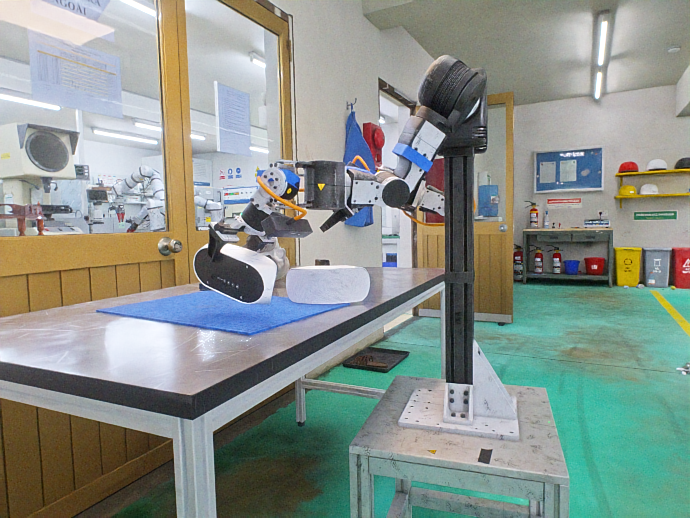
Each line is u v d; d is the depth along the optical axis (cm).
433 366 289.3
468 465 84.4
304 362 74.7
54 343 74.4
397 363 293.4
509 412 99.9
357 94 319.6
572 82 570.2
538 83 571.0
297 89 253.3
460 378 102.9
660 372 268.3
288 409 227.3
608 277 596.8
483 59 481.2
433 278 148.5
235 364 60.8
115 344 72.9
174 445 53.1
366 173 87.5
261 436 198.9
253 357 63.9
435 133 86.1
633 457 174.2
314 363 77.6
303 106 258.9
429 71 83.5
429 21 386.7
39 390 63.4
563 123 652.1
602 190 635.6
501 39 429.0
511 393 117.5
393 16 329.3
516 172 686.3
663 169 581.5
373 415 106.1
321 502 150.7
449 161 101.0
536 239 680.1
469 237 99.9
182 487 53.1
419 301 136.9
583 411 216.7
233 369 58.7
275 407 230.2
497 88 588.5
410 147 85.8
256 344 70.8
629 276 598.6
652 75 549.5
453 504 127.5
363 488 91.6
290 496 154.4
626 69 524.9
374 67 344.6
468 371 102.2
